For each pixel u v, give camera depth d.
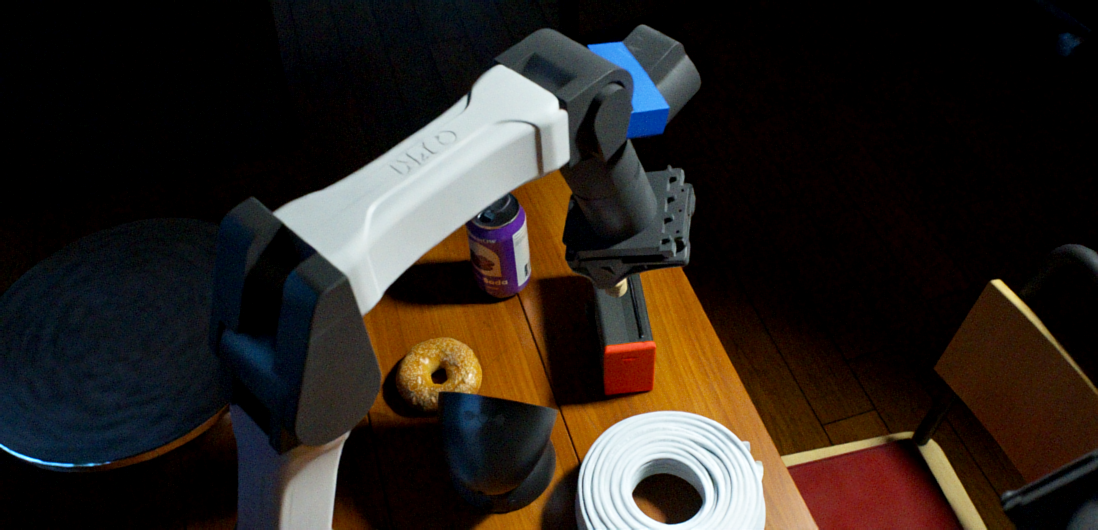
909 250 2.068
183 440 0.854
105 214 2.249
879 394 1.837
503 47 2.599
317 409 0.546
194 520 0.920
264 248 0.535
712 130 2.345
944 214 2.131
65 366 0.905
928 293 1.990
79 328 0.934
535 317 1.061
